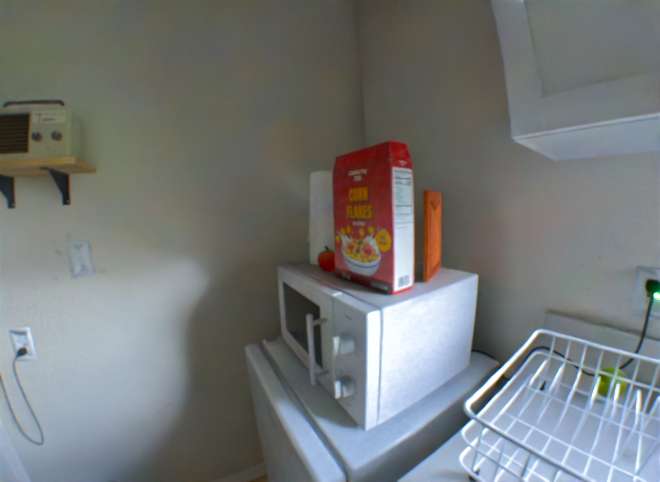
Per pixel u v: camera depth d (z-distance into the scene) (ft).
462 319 1.781
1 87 1.558
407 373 1.495
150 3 2.208
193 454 2.719
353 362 1.430
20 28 1.555
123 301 2.350
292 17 3.110
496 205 2.183
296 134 3.277
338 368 1.597
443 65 2.486
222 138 2.810
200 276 2.775
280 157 3.188
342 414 1.576
